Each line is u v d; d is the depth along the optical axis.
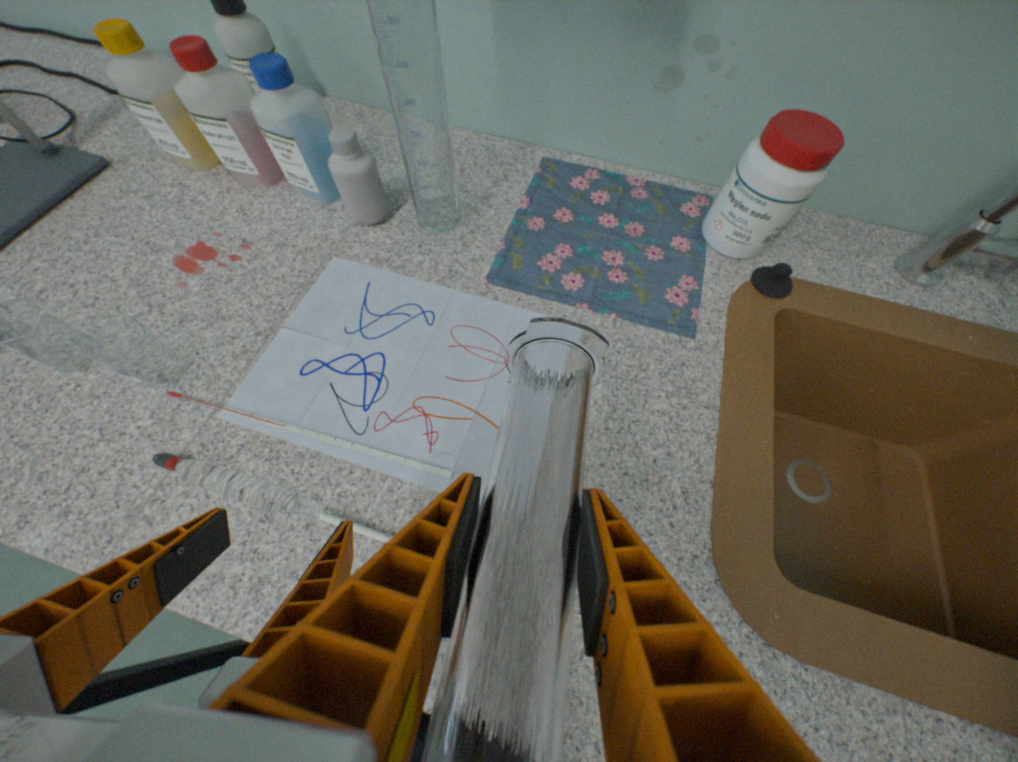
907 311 0.440
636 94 0.474
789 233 0.500
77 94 0.573
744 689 0.050
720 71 0.431
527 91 0.508
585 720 0.267
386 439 0.352
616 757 0.056
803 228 0.505
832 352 0.472
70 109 0.555
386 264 0.448
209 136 0.445
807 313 0.436
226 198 0.486
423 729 0.704
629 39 0.431
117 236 0.450
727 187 0.434
